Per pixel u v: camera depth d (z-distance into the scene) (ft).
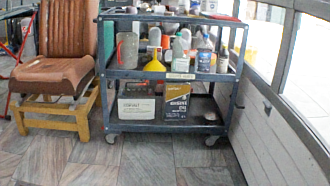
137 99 4.670
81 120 4.562
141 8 4.427
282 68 2.945
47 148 4.468
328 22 1.862
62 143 4.696
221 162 4.512
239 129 4.509
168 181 3.989
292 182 2.433
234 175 4.161
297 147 2.459
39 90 4.158
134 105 4.720
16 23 10.578
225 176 4.139
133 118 4.833
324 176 1.800
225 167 4.373
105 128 4.435
